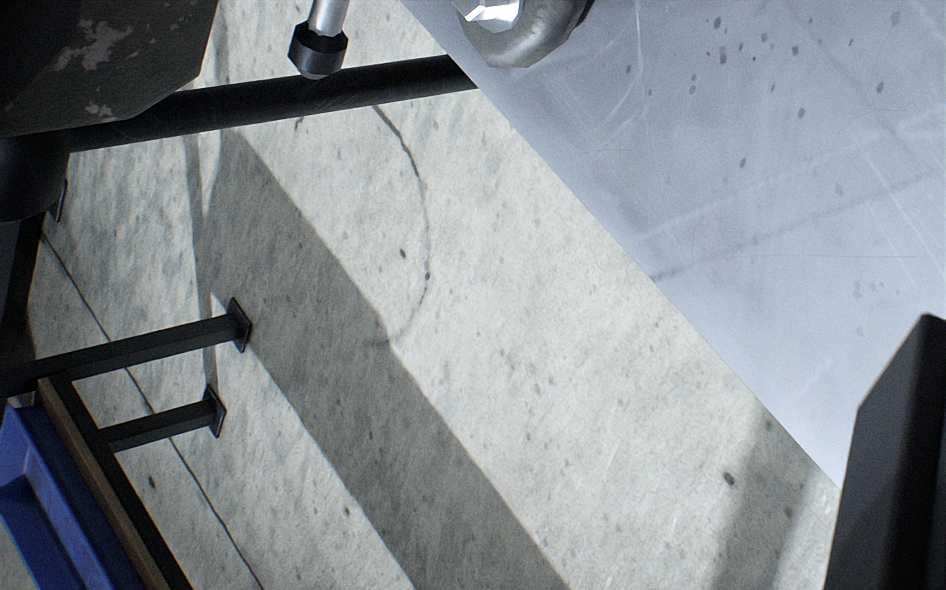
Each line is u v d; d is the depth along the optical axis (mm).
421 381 2154
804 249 463
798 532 1686
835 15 445
